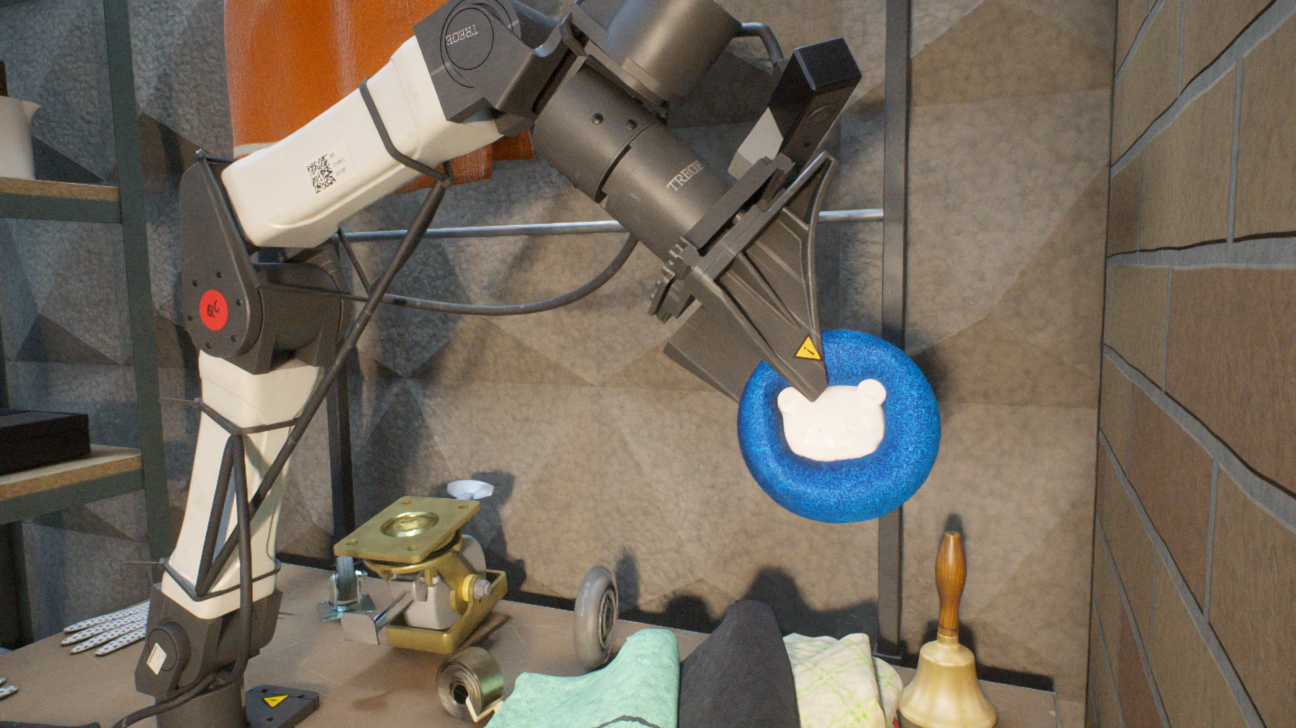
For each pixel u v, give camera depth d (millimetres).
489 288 1034
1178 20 443
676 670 676
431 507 855
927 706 699
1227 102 334
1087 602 815
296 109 810
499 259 1031
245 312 527
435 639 825
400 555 756
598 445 1030
